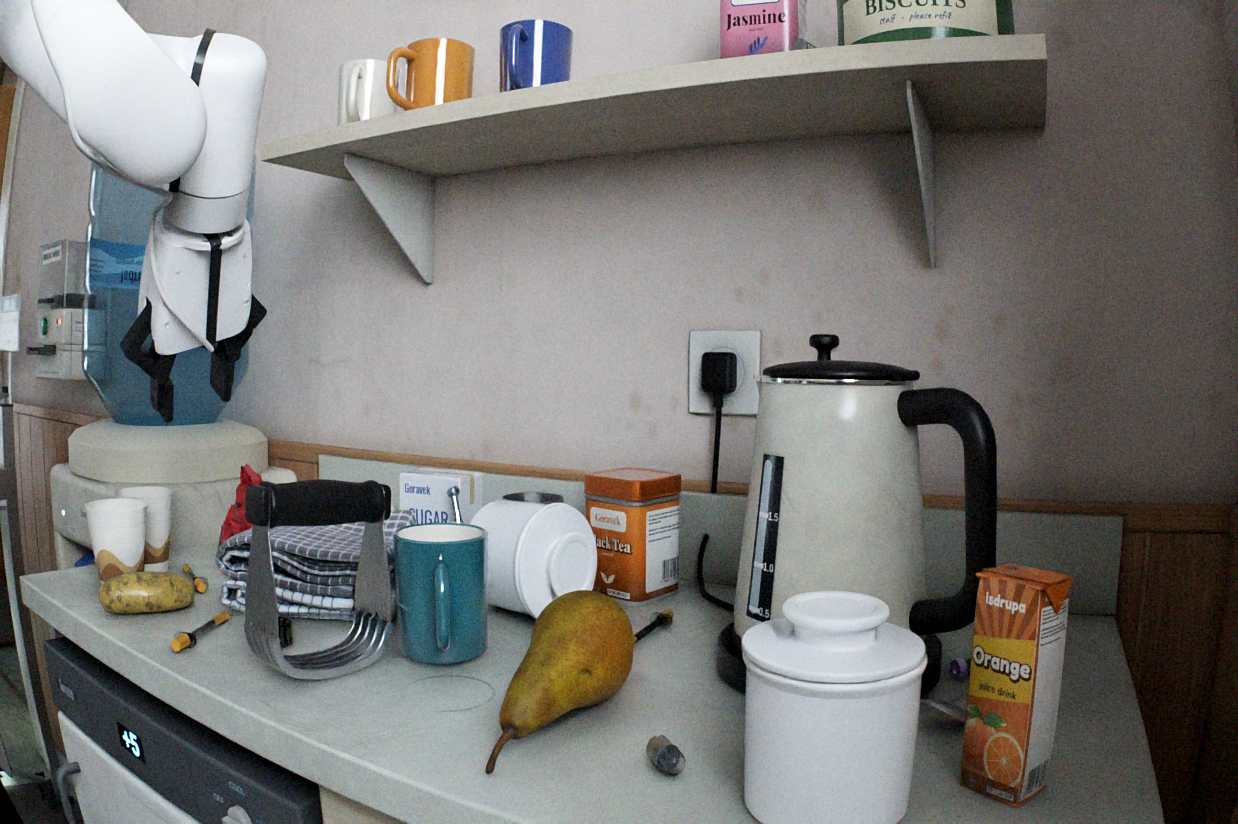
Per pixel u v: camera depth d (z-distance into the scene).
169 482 0.971
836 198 0.885
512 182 1.054
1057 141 0.787
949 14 0.653
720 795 0.451
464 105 0.827
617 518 0.836
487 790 0.447
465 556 0.646
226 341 0.697
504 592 0.748
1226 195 0.713
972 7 0.655
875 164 0.867
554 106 0.788
